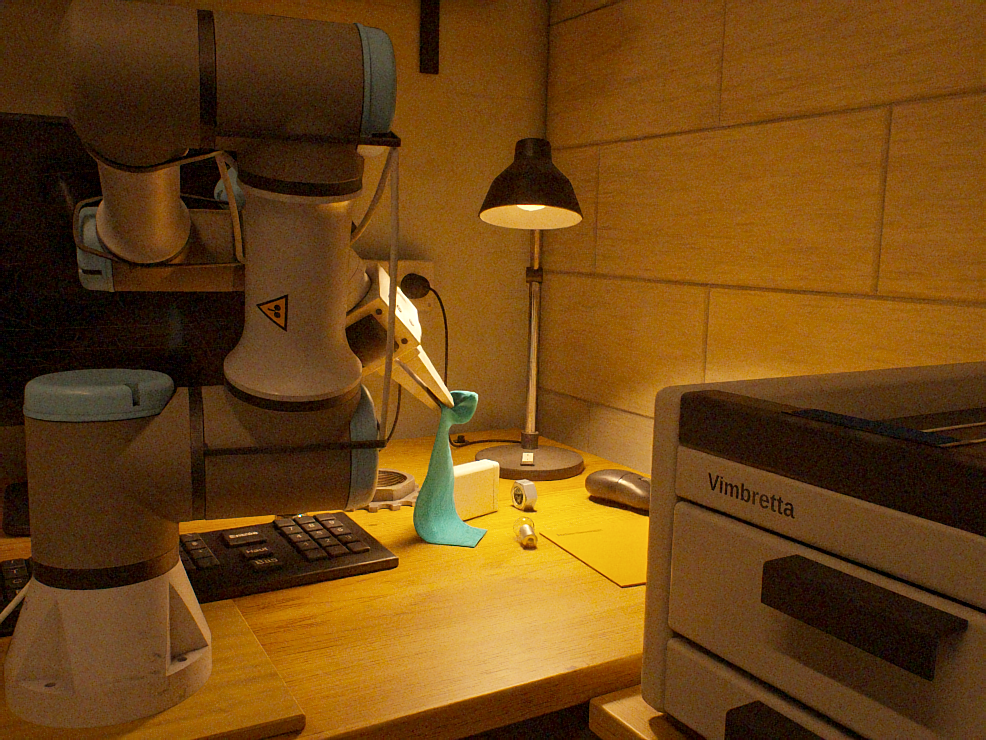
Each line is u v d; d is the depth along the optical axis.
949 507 0.423
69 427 0.537
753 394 0.616
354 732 0.569
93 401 0.538
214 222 0.674
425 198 1.396
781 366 1.077
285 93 0.485
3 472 1.152
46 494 0.547
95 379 0.568
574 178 1.421
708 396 0.565
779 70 1.057
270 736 0.558
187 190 1.012
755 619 0.528
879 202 0.953
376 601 0.772
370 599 0.776
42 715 0.545
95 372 0.596
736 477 0.541
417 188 1.387
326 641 0.693
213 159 1.020
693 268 1.199
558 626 0.729
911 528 0.441
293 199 0.512
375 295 0.822
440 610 0.756
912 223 0.919
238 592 0.773
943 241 0.891
